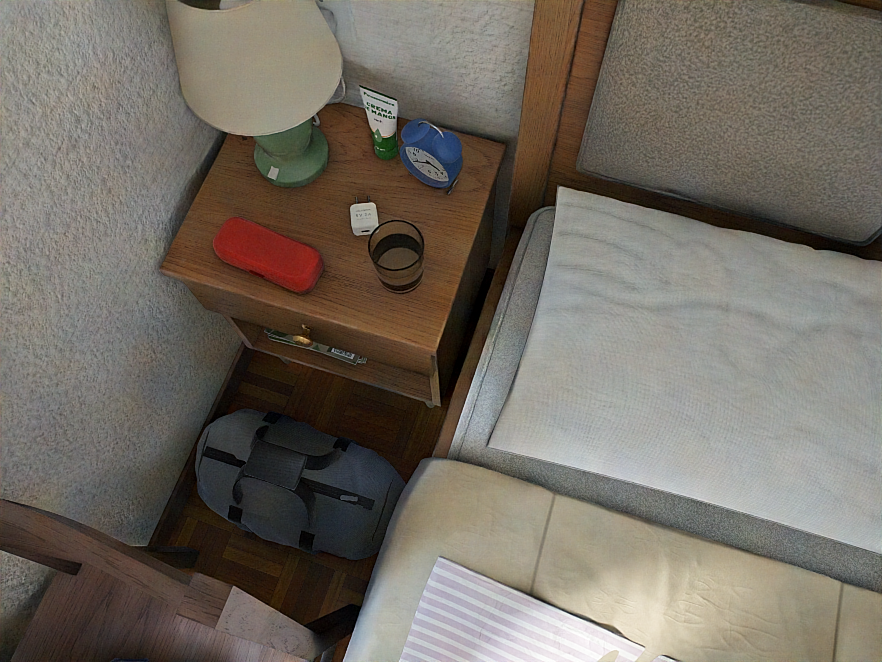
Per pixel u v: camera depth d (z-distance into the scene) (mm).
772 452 835
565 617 855
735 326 892
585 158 1035
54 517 619
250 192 1154
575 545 896
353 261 1104
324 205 1142
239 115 915
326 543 1337
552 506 917
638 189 1093
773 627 856
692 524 923
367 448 1575
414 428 1588
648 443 855
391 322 1065
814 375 862
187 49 857
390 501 1364
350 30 1071
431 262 1100
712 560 884
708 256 935
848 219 958
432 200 1140
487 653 842
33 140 842
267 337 1495
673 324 892
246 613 636
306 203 1144
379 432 1587
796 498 834
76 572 1053
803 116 822
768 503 844
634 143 949
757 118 850
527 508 912
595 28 843
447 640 846
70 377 1042
